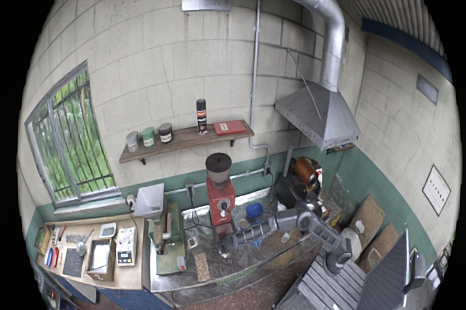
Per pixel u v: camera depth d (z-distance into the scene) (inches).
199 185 48.56
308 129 32.51
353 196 73.63
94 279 22.02
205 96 36.73
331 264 34.31
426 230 18.30
